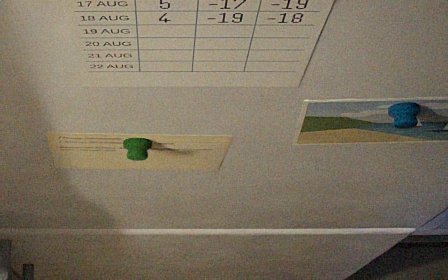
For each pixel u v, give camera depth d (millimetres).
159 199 853
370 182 786
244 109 592
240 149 685
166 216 931
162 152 692
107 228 997
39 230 1030
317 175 762
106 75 530
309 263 1247
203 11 443
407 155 700
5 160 719
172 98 571
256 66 515
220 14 446
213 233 1030
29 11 444
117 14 447
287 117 608
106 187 807
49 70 524
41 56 503
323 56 500
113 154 698
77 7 439
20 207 893
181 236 1043
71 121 619
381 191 820
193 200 857
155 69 520
